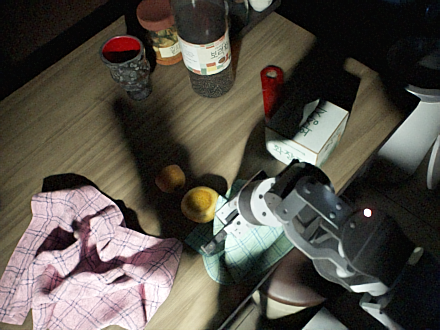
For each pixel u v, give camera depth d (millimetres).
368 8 1449
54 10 1118
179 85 852
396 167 1461
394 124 812
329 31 1901
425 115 1190
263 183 431
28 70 1200
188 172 765
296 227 395
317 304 962
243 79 859
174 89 847
